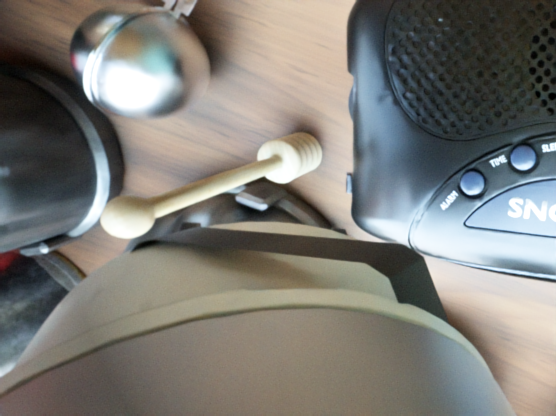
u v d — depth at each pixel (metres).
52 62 0.231
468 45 0.148
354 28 0.158
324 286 0.078
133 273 0.076
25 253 0.231
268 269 0.078
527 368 0.250
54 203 0.213
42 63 0.232
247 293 0.051
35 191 0.202
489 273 0.237
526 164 0.154
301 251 0.068
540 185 0.156
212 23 0.217
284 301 0.051
